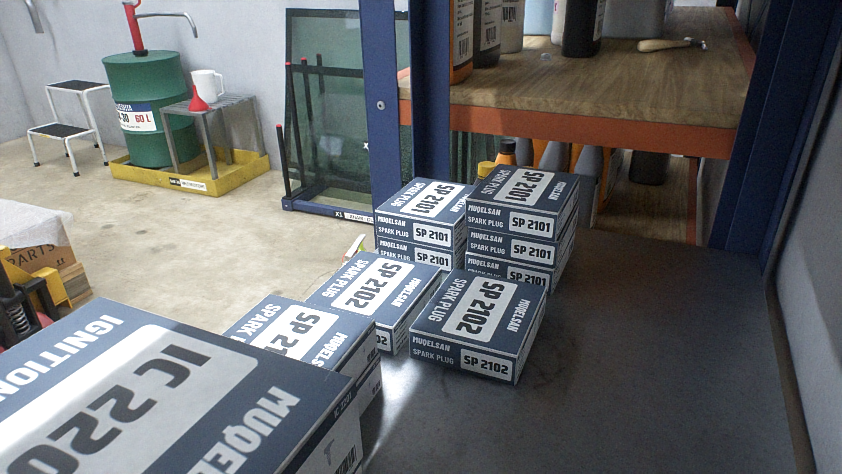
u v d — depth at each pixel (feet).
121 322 0.888
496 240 1.759
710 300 1.717
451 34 2.260
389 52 2.302
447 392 1.385
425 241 1.863
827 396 1.230
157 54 10.058
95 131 10.897
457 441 1.248
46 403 0.731
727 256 1.954
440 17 2.042
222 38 9.957
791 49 1.654
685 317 1.642
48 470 0.636
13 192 10.067
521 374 1.438
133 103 9.692
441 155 2.295
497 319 1.486
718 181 4.084
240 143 10.903
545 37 3.552
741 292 1.753
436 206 1.913
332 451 0.741
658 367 1.452
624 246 2.033
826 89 1.708
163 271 7.466
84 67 11.754
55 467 0.639
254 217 8.921
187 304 6.756
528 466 1.184
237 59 10.028
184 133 10.322
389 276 1.691
